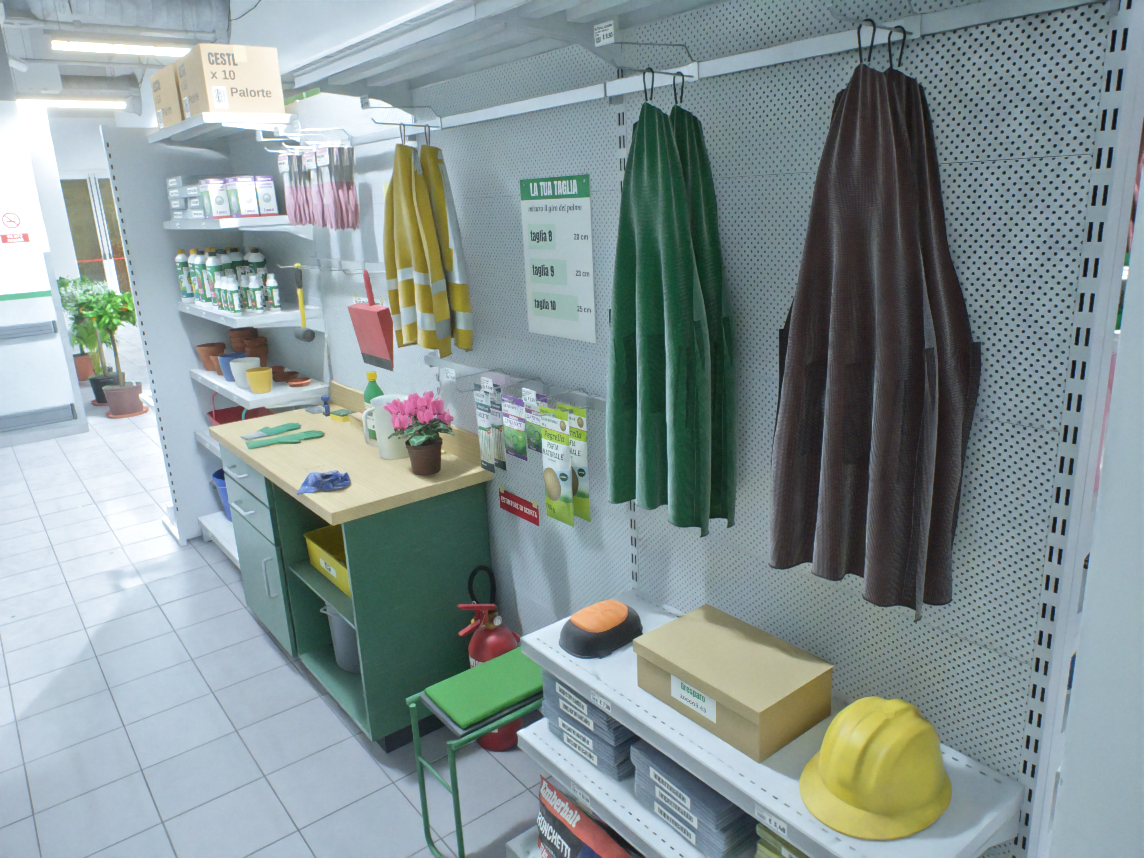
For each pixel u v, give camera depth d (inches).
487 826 90.85
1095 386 47.78
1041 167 46.68
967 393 50.16
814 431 55.61
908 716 54.63
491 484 105.37
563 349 86.93
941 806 52.94
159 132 145.54
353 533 94.22
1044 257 47.51
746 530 70.97
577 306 83.25
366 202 117.81
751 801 55.51
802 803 54.47
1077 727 33.82
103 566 164.20
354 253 124.77
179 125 134.27
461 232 98.62
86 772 103.16
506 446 87.51
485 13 61.23
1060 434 48.72
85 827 93.84
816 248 51.18
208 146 159.62
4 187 243.46
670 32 68.14
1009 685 54.60
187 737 109.05
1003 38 46.88
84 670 126.58
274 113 131.31
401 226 94.33
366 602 96.95
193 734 109.61
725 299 62.65
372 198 116.00
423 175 91.79
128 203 154.57
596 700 68.48
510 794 95.56
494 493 105.23
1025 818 57.15
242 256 154.87
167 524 181.55
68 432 265.37
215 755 105.14
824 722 62.52
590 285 80.90
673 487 65.80
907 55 51.46
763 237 63.18
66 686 122.49
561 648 74.63
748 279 65.18
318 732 108.68
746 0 60.05
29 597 152.29
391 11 244.18
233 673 123.66
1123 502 30.72
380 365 112.75
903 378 48.70
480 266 96.76
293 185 124.20
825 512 54.24
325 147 110.19
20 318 251.91
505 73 85.24
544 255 85.96
